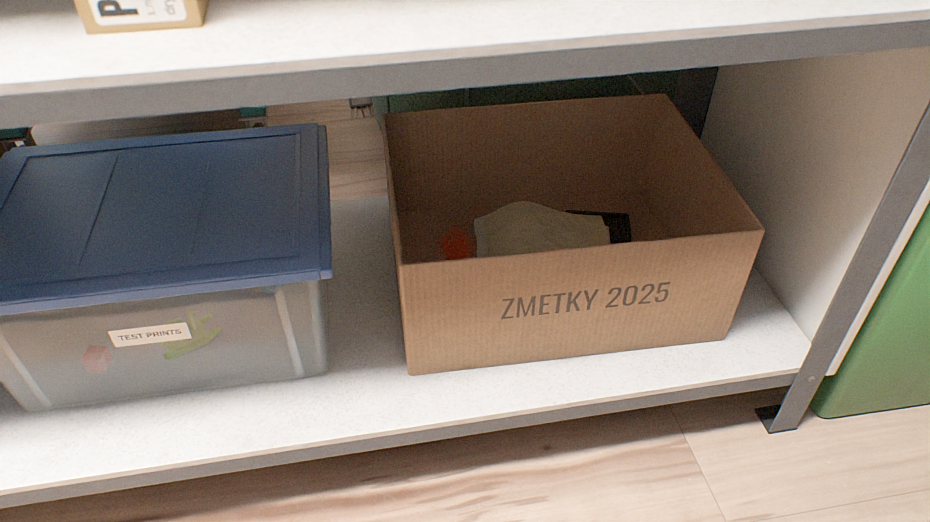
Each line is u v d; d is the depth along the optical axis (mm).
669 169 899
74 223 685
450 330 720
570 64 476
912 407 878
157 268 635
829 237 750
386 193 1207
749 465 816
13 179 737
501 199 969
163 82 433
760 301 846
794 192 801
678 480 802
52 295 612
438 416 722
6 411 726
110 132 1351
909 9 497
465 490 792
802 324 816
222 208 704
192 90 439
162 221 688
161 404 732
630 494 789
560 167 948
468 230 932
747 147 885
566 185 969
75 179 740
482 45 455
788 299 838
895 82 635
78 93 428
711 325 777
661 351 787
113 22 460
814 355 755
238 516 769
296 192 721
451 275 670
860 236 703
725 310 764
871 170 677
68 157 771
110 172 747
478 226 918
